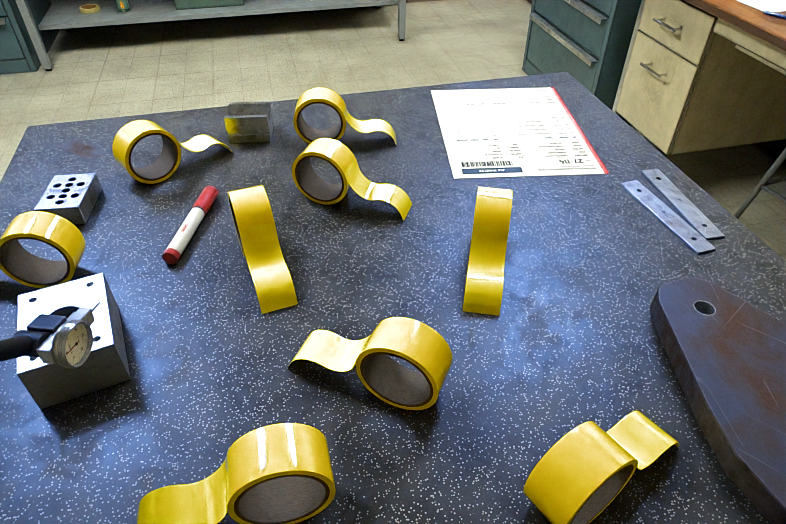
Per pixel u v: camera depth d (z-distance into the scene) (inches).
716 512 17.15
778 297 24.09
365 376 19.52
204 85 122.93
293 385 20.57
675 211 28.69
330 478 15.76
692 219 27.98
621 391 20.44
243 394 20.27
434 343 18.64
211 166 31.67
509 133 34.61
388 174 31.14
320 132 34.01
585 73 105.39
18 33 122.53
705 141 87.80
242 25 150.98
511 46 140.67
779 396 19.11
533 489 15.85
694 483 17.84
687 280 23.38
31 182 30.39
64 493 17.50
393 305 23.63
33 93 119.59
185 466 18.19
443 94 38.64
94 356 19.38
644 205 28.95
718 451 18.35
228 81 124.52
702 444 18.87
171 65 130.92
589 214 28.46
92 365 19.57
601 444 15.60
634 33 90.78
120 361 19.99
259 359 21.46
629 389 20.51
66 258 23.37
